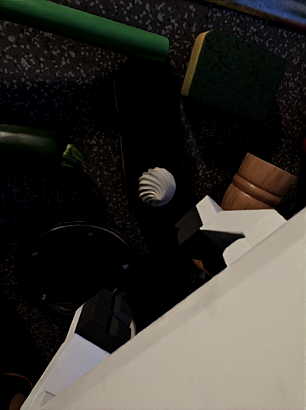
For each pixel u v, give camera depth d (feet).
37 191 0.847
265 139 0.960
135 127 0.693
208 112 0.858
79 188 0.877
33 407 0.224
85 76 0.723
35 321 1.119
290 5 0.751
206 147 0.918
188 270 1.194
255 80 0.746
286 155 1.017
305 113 0.947
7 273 0.969
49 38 0.662
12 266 0.960
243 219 0.181
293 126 0.962
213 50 0.680
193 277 1.224
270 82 0.760
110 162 0.860
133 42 0.638
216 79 0.718
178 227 0.266
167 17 0.702
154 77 0.643
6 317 1.069
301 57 0.844
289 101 0.909
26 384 1.104
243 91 0.753
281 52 0.820
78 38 0.597
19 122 0.738
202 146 0.912
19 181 0.817
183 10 0.703
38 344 1.191
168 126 0.713
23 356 1.206
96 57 0.707
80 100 0.749
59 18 0.553
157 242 1.071
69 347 0.271
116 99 0.678
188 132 0.875
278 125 0.944
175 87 0.668
